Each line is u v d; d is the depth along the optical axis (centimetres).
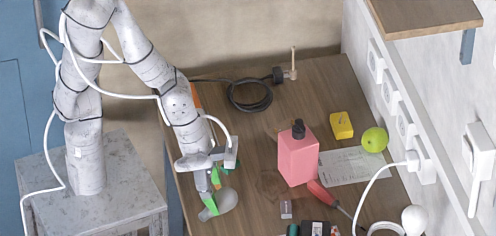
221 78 365.9
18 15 357.6
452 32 285.2
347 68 373.6
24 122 382.4
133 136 388.0
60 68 315.6
